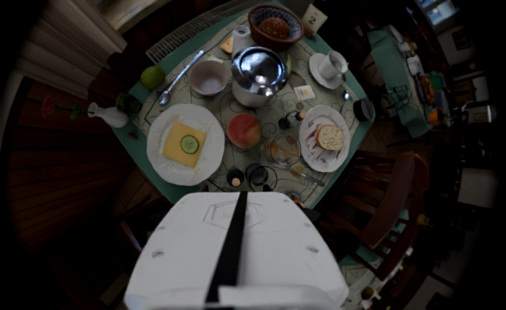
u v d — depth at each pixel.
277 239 0.054
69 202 0.377
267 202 0.097
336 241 0.776
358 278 0.476
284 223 0.068
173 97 0.318
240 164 0.348
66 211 0.367
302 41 0.376
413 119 0.638
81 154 0.359
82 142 0.336
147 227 0.548
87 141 0.362
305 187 0.378
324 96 0.388
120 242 0.902
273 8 0.297
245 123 0.272
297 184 0.374
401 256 0.323
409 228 0.391
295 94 0.371
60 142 0.227
